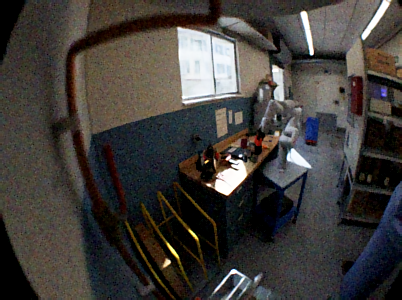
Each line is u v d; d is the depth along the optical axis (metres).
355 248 0.672
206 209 1.178
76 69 0.267
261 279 0.224
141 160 1.043
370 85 1.619
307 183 2.051
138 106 0.979
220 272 1.060
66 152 0.120
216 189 1.016
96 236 0.133
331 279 0.582
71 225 0.069
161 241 1.230
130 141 0.959
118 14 0.688
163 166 1.209
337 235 0.977
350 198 1.068
